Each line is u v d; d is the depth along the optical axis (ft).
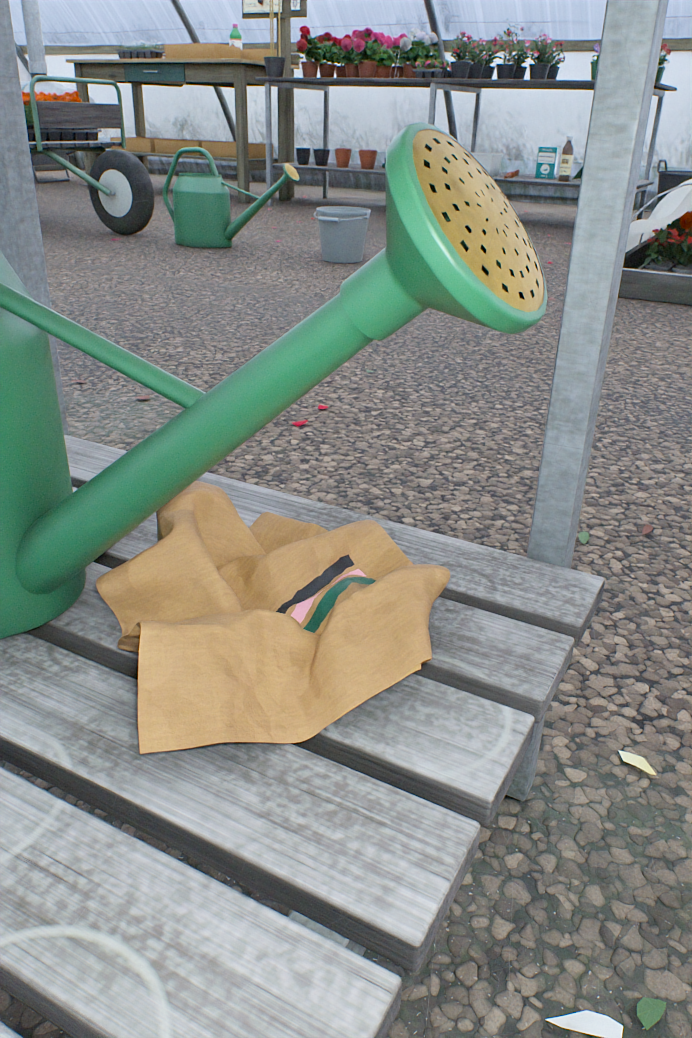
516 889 2.103
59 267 10.038
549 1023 1.792
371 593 1.569
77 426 5.059
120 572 1.641
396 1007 1.023
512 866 2.167
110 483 1.386
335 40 16.855
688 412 5.648
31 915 1.086
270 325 7.611
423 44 15.990
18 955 1.034
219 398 1.210
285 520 1.995
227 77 16.819
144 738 1.308
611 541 3.870
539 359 6.795
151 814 1.257
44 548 1.528
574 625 1.759
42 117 11.687
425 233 0.859
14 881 1.133
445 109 18.990
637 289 9.194
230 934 1.069
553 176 15.327
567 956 1.938
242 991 1.000
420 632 1.488
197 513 1.773
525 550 3.765
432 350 6.960
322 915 1.140
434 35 16.394
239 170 17.483
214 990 1.001
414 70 15.550
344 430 5.130
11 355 1.460
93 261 10.499
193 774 1.325
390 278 0.997
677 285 8.978
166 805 1.264
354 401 5.657
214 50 16.858
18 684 1.518
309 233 13.571
